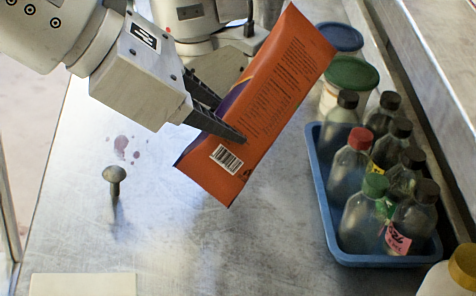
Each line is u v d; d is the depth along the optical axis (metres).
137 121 0.489
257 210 0.801
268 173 0.859
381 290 0.723
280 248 0.756
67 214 0.752
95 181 0.803
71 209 0.760
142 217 0.766
